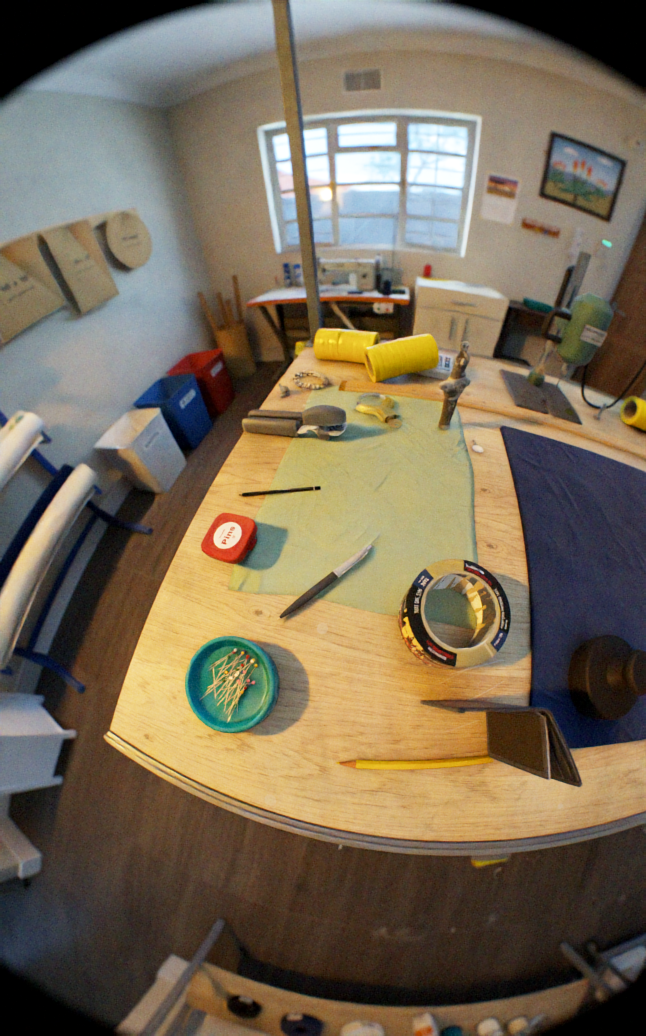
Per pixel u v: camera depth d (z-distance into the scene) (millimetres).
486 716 212
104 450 1266
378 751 210
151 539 1418
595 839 441
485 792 174
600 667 186
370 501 360
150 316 1372
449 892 473
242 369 2244
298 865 597
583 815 132
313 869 587
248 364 2242
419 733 216
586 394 519
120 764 789
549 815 144
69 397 1039
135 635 1124
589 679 184
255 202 1157
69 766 740
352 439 427
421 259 1402
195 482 1623
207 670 245
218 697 230
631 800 120
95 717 896
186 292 1582
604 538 294
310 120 617
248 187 1047
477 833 151
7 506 821
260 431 440
